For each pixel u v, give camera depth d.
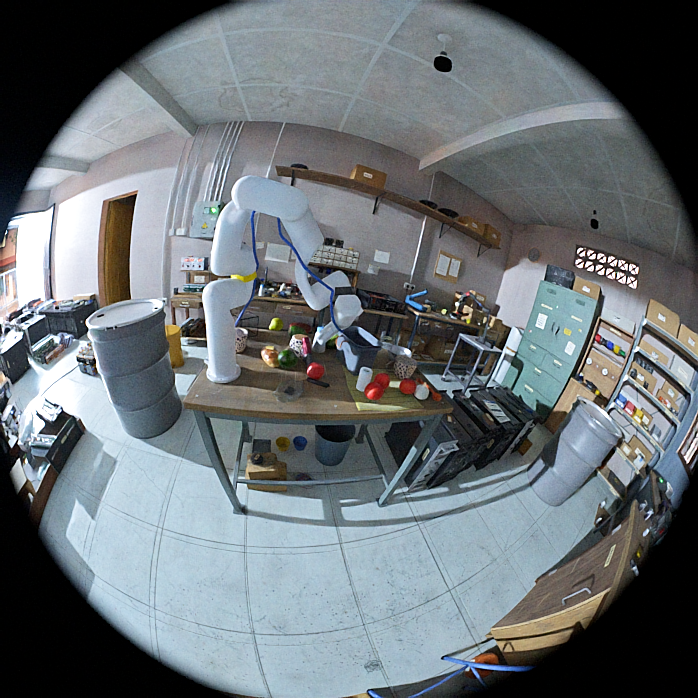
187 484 0.817
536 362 2.336
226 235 0.426
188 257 1.931
